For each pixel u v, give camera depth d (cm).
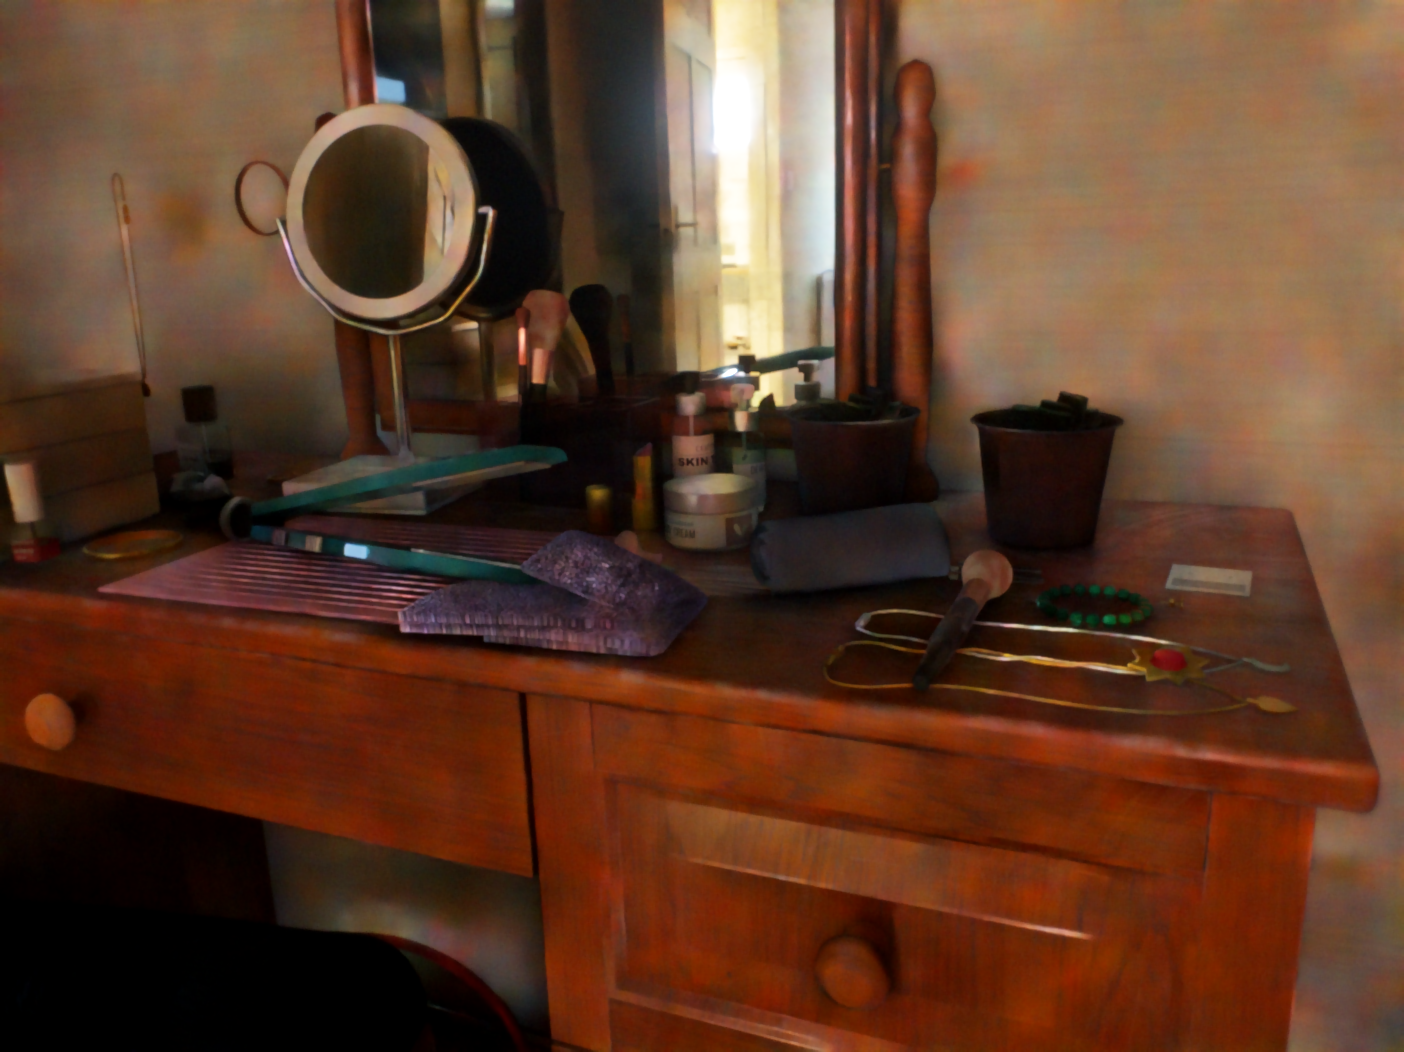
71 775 77.7
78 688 75.1
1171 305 85.9
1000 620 62.2
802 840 57.1
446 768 64.3
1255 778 46.1
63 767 77.8
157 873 121.9
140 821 119.4
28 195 128.9
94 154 123.6
